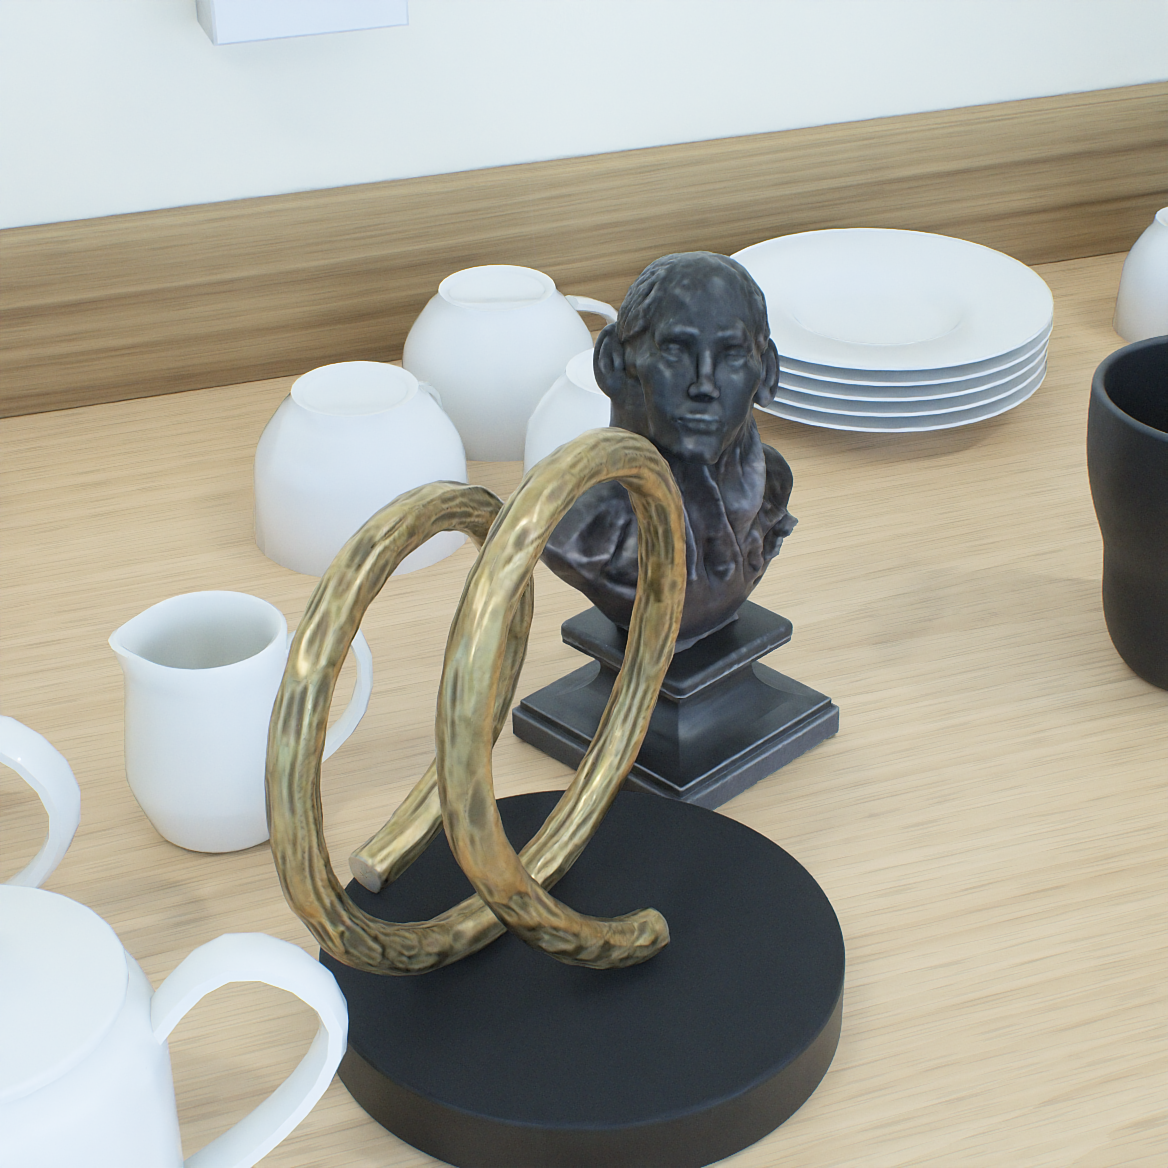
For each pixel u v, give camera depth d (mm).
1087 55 1116
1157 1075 642
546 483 571
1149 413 815
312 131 1008
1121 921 700
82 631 851
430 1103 605
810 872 722
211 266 1000
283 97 996
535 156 1048
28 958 544
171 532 915
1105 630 844
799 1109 632
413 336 974
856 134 1073
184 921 704
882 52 1079
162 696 702
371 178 1027
